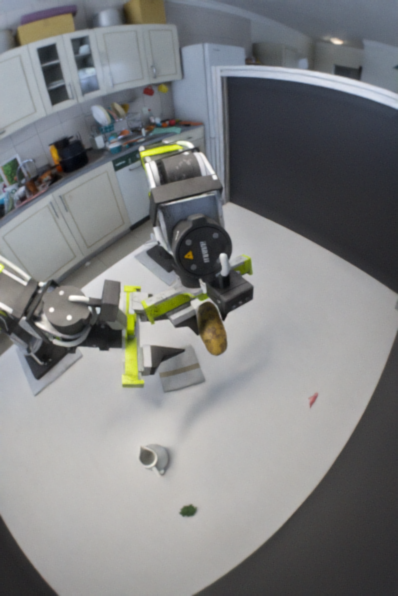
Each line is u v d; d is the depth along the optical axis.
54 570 0.214
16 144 1.430
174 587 0.229
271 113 0.626
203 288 0.320
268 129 0.679
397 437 0.252
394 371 0.440
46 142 1.646
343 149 0.542
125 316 0.355
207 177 0.234
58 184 1.531
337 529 0.186
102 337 0.332
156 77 1.729
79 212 1.830
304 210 0.801
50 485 0.391
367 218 0.622
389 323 0.608
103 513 0.359
